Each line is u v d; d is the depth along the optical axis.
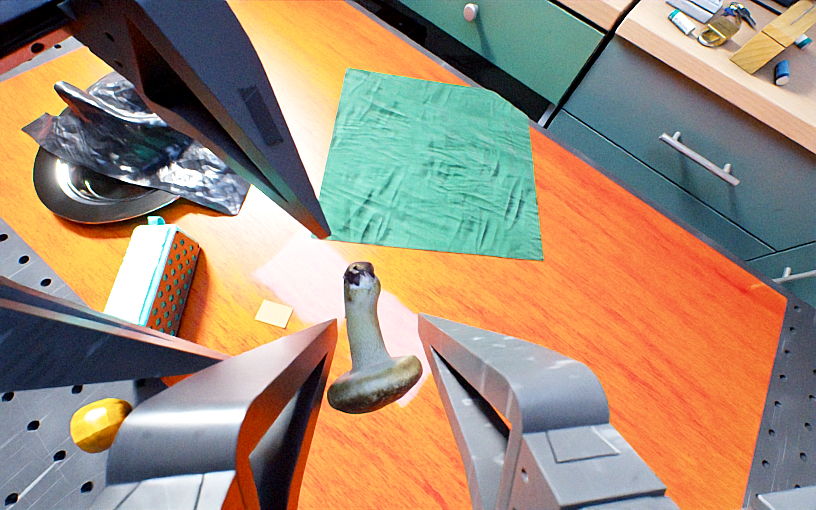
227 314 0.415
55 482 0.330
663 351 0.477
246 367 0.069
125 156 0.444
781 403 0.470
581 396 0.058
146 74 0.089
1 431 0.340
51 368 0.058
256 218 0.471
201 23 0.070
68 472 0.334
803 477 0.433
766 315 0.526
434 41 1.143
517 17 0.608
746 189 0.570
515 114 0.626
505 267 0.495
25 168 0.454
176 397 0.054
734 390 0.468
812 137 0.461
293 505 0.075
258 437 0.056
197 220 0.458
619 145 0.661
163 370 0.072
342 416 0.387
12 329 0.053
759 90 0.466
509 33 0.639
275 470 0.076
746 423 0.451
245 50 0.078
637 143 0.635
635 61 0.541
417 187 0.529
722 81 0.481
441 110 0.604
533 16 0.589
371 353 0.115
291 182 0.094
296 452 0.080
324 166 0.522
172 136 0.457
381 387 0.104
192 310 0.411
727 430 0.444
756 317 0.522
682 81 0.519
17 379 0.054
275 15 0.646
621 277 0.517
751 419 0.454
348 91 0.591
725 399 0.461
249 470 0.053
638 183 0.694
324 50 0.626
